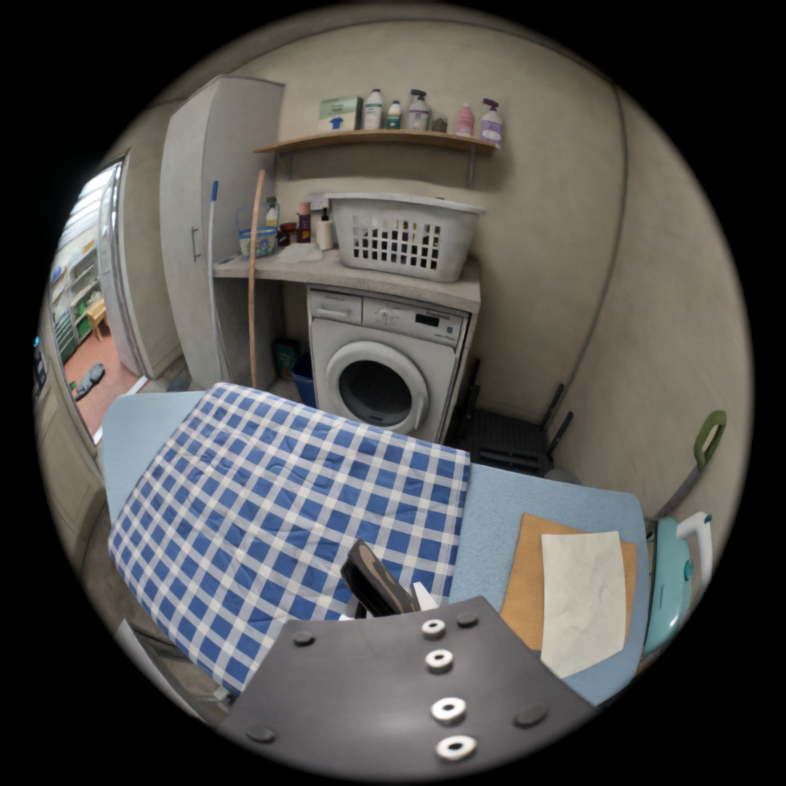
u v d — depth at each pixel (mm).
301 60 621
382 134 823
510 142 826
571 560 245
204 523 248
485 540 280
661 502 460
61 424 400
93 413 1222
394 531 285
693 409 387
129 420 329
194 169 683
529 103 634
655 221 511
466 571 252
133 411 347
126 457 273
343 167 1109
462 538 282
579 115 542
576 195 859
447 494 324
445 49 519
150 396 385
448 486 331
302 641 51
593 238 948
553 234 1029
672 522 219
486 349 1506
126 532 186
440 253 791
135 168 615
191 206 806
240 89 527
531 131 744
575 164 758
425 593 111
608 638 140
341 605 215
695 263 310
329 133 823
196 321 1214
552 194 912
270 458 337
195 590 182
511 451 1371
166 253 992
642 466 627
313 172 1148
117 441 287
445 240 757
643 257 674
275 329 1694
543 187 909
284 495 301
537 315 1298
